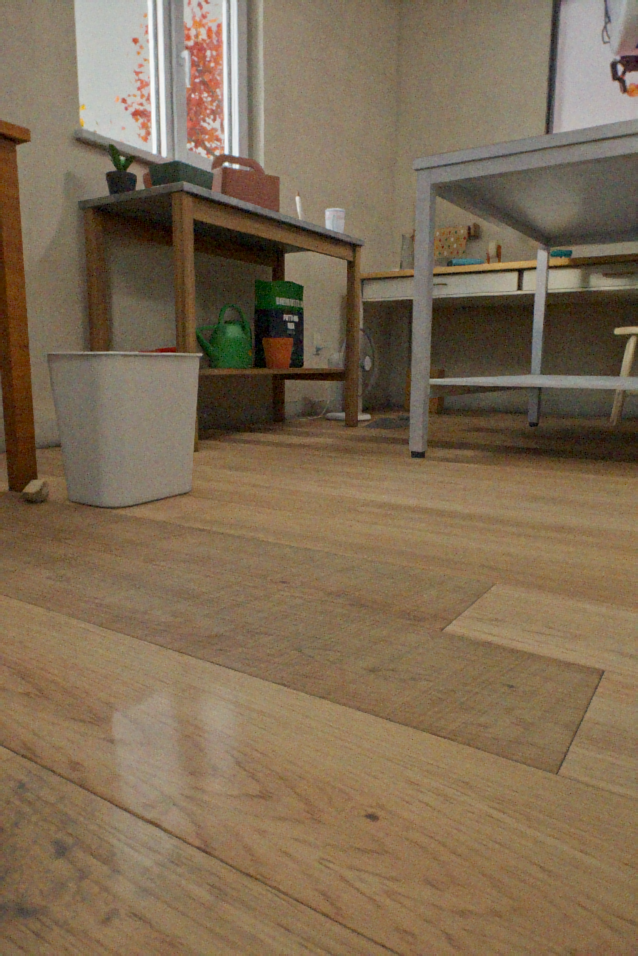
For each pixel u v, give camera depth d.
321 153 3.380
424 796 0.441
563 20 2.778
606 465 1.886
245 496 1.416
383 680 0.601
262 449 2.176
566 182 2.000
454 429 2.878
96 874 0.372
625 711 0.551
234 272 2.902
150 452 1.327
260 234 2.282
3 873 0.372
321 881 0.368
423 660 0.642
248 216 2.220
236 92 2.906
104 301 2.229
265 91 2.963
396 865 0.380
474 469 1.799
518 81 3.614
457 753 0.490
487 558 0.979
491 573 0.910
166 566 0.931
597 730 0.522
